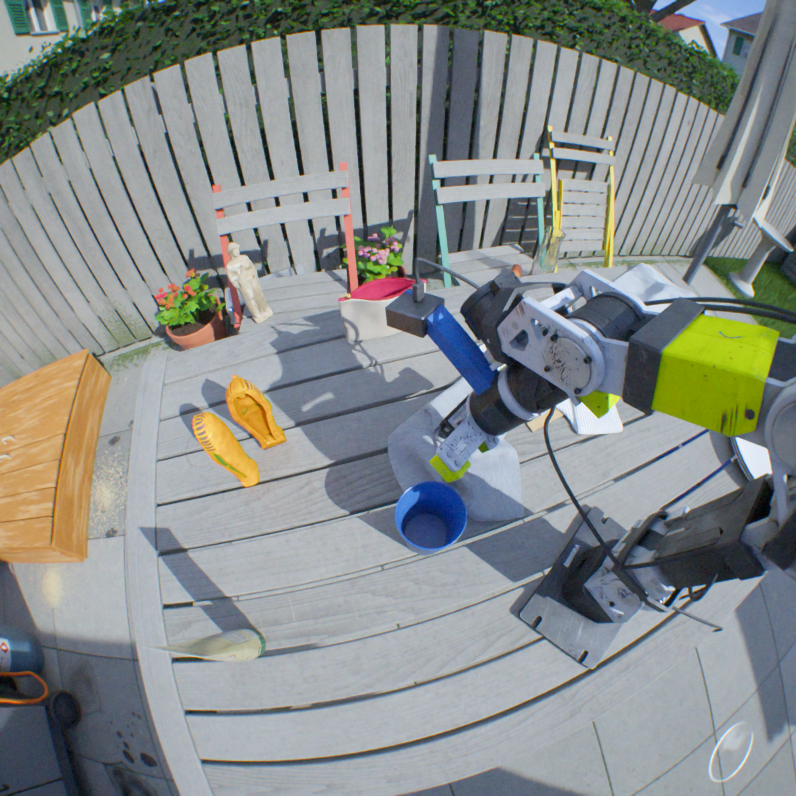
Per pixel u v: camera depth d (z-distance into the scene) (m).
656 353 0.156
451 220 1.550
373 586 0.384
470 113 1.116
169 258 1.270
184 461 0.466
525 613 0.354
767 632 0.745
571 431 0.498
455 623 0.359
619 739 0.664
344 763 0.257
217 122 0.899
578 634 0.334
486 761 0.257
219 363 0.568
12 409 1.085
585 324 0.199
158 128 0.817
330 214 0.910
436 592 0.380
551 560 0.397
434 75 0.958
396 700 0.307
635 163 1.399
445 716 0.295
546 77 0.994
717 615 0.321
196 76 0.722
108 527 1.065
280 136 1.029
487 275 1.112
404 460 0.468
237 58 0.725
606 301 0.212
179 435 0.490
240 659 0.268
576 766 0.631
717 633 0.816
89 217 0.947
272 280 1.102
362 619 0.362
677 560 0.182
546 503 0.439
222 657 0.230
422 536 0.416
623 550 0.259
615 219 1.723
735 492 0.184
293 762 0.257
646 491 0.441
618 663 0.312
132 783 0.466
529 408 0.288
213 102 0.830
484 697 0.307
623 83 0.997
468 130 1.181
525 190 0.999
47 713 0.444
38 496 0.870
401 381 0.547
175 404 0.521
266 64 0.781
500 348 0.267
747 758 0.410
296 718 0.288
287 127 1.008
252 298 0.914
